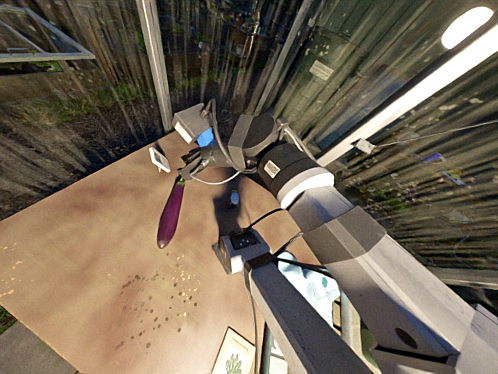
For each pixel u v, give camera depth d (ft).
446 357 0.230
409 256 0.249
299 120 5.206
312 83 4.127
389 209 6.294
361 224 0.272
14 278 0.818
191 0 12.102
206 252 1.217
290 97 4.751
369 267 0.223
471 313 0.193
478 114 4.215
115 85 5.421
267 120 0.506
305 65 4.046
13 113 3.532
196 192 1.516
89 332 0.795
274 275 0.630
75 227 1.034
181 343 0.880
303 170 0.357
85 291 0.876
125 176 1.368
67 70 3.919
